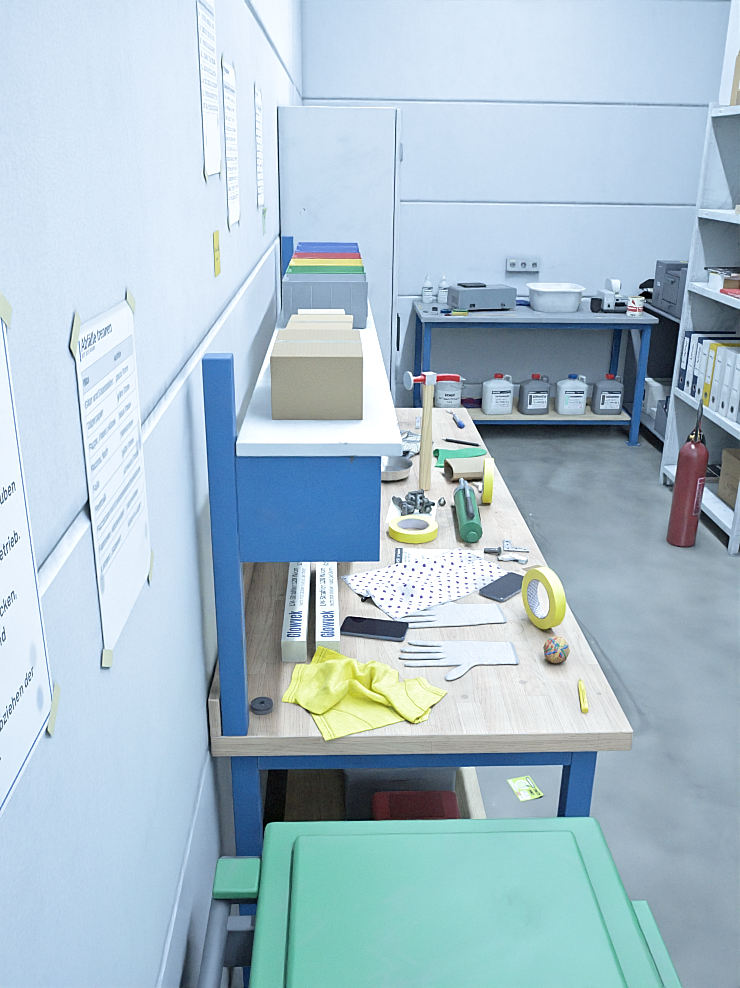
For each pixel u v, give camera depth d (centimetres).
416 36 554.9
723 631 356.8
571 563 415.4
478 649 167.9
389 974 100.1
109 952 79.9
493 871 115.0
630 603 378.6
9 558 55.3
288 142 319.7
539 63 563.0
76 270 70.4
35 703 60.0
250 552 131.6
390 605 183.8
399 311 616.5
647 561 418.4
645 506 484.9
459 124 574.4
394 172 328.6
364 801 223.6
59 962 65.4
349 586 193.2
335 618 170.6
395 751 144.9
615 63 564.6
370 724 145.9
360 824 125.7
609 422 589.6
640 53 562.9
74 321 69.1
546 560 418.2
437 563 200.8
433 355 628.5
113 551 81.5
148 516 97.7
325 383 133.7
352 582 194.5
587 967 101.3
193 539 128.9
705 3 553.8
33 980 59.7
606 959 102.3
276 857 119.5
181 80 118.6
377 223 330.9
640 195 594.4
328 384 133.7
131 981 88.4
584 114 574.9
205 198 141.0
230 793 173.3
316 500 129.0
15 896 56.5
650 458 563.1
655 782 269.5
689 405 502.1
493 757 148.8
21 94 57.8
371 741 144.1
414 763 148.7
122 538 85.0
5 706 54.5
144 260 95.7
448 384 589.3
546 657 164.4
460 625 177.1
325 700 148.8
